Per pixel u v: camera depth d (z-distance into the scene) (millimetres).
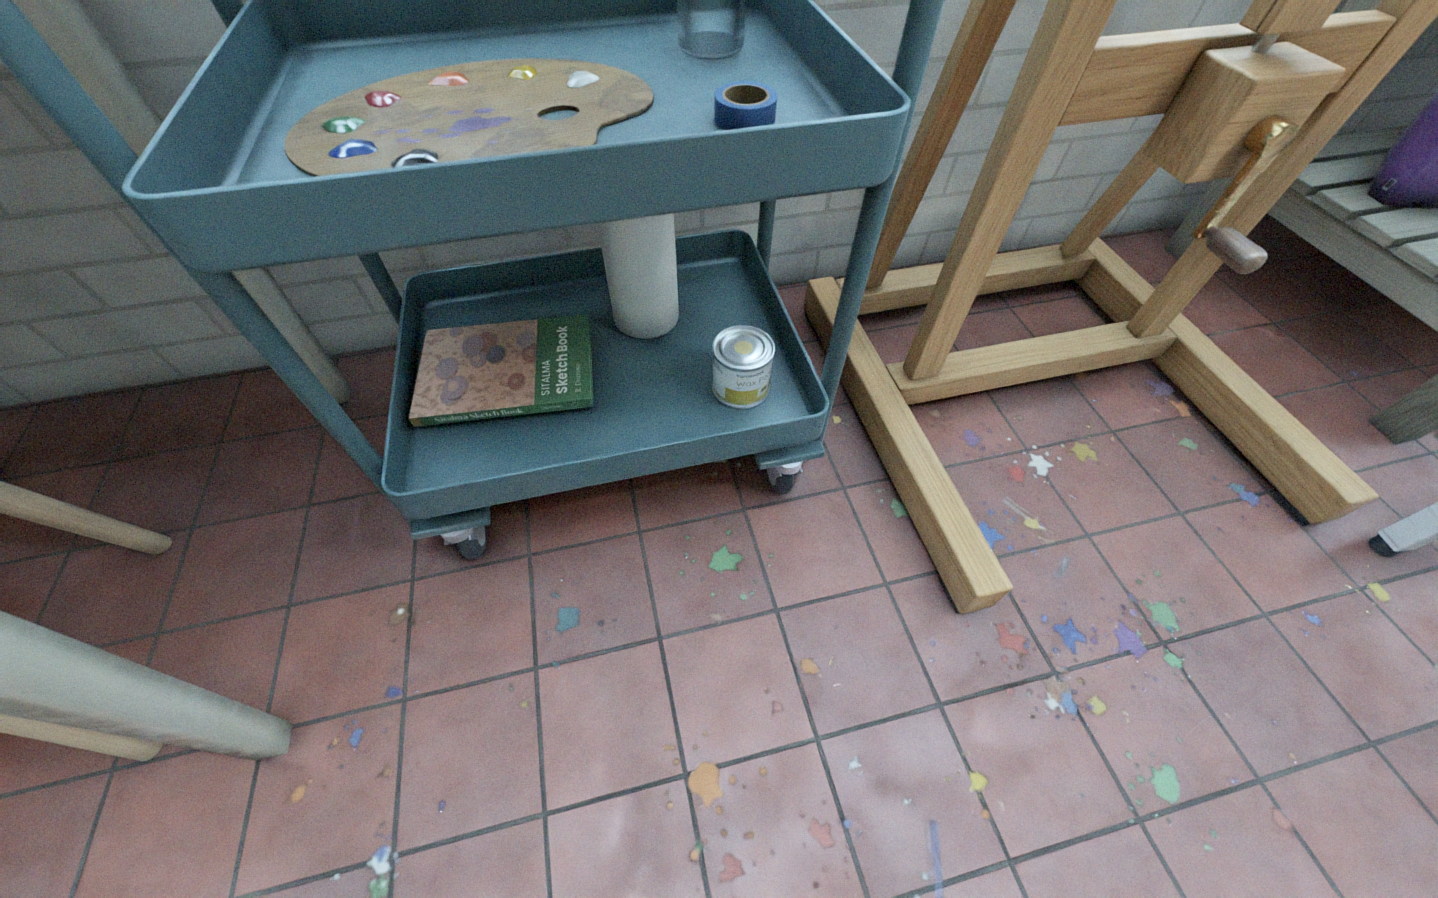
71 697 412
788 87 516
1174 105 582
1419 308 838
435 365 705
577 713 656
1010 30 830
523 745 636
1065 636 710
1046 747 637
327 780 615
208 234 337
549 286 844
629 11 604
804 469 857
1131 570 763
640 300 727
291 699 663
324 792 609
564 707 660
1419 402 853
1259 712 660
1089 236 999
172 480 841
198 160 390
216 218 332
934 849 582
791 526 800
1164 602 737
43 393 921
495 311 812
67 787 611
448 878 566
